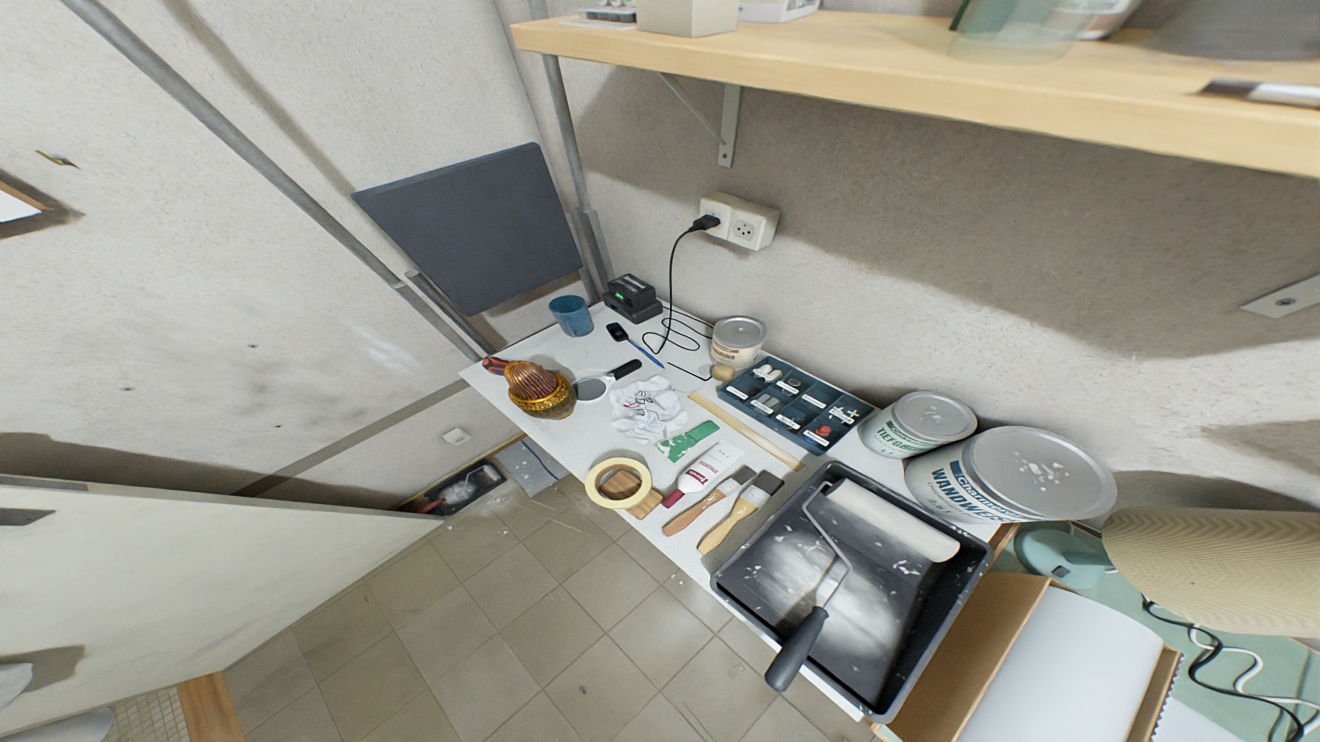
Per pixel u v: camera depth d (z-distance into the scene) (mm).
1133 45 194
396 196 462
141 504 573
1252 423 331
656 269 785
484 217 552
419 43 496
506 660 1047
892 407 521
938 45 210
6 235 407
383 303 729
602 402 675
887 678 392
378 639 1090
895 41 220
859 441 605
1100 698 347
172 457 695
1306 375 286
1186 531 350
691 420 643
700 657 1034
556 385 554
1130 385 371
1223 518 339
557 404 563
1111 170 268
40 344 483
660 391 661
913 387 568
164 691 1032
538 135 678
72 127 384
